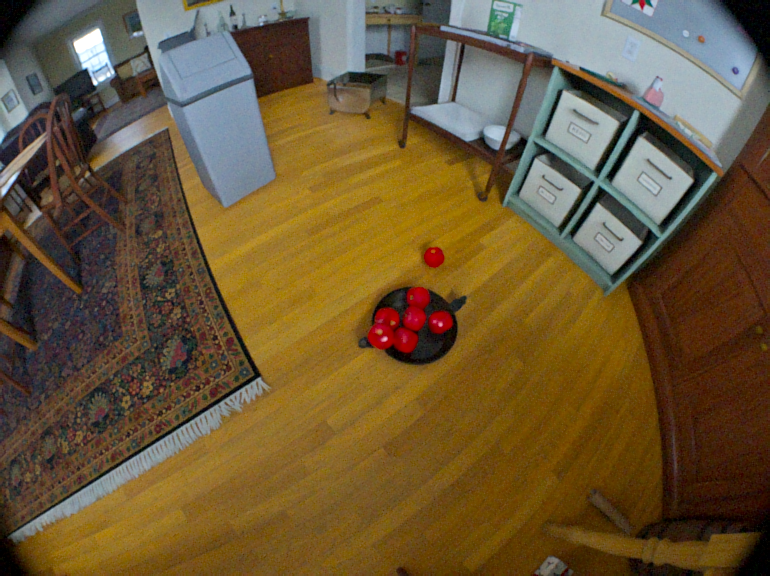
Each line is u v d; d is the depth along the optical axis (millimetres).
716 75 312
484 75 1280
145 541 500
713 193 563
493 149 1250
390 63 2865
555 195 1103
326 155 1572
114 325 921
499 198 1397
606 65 721
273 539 592
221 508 624
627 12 454
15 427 542
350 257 1140
